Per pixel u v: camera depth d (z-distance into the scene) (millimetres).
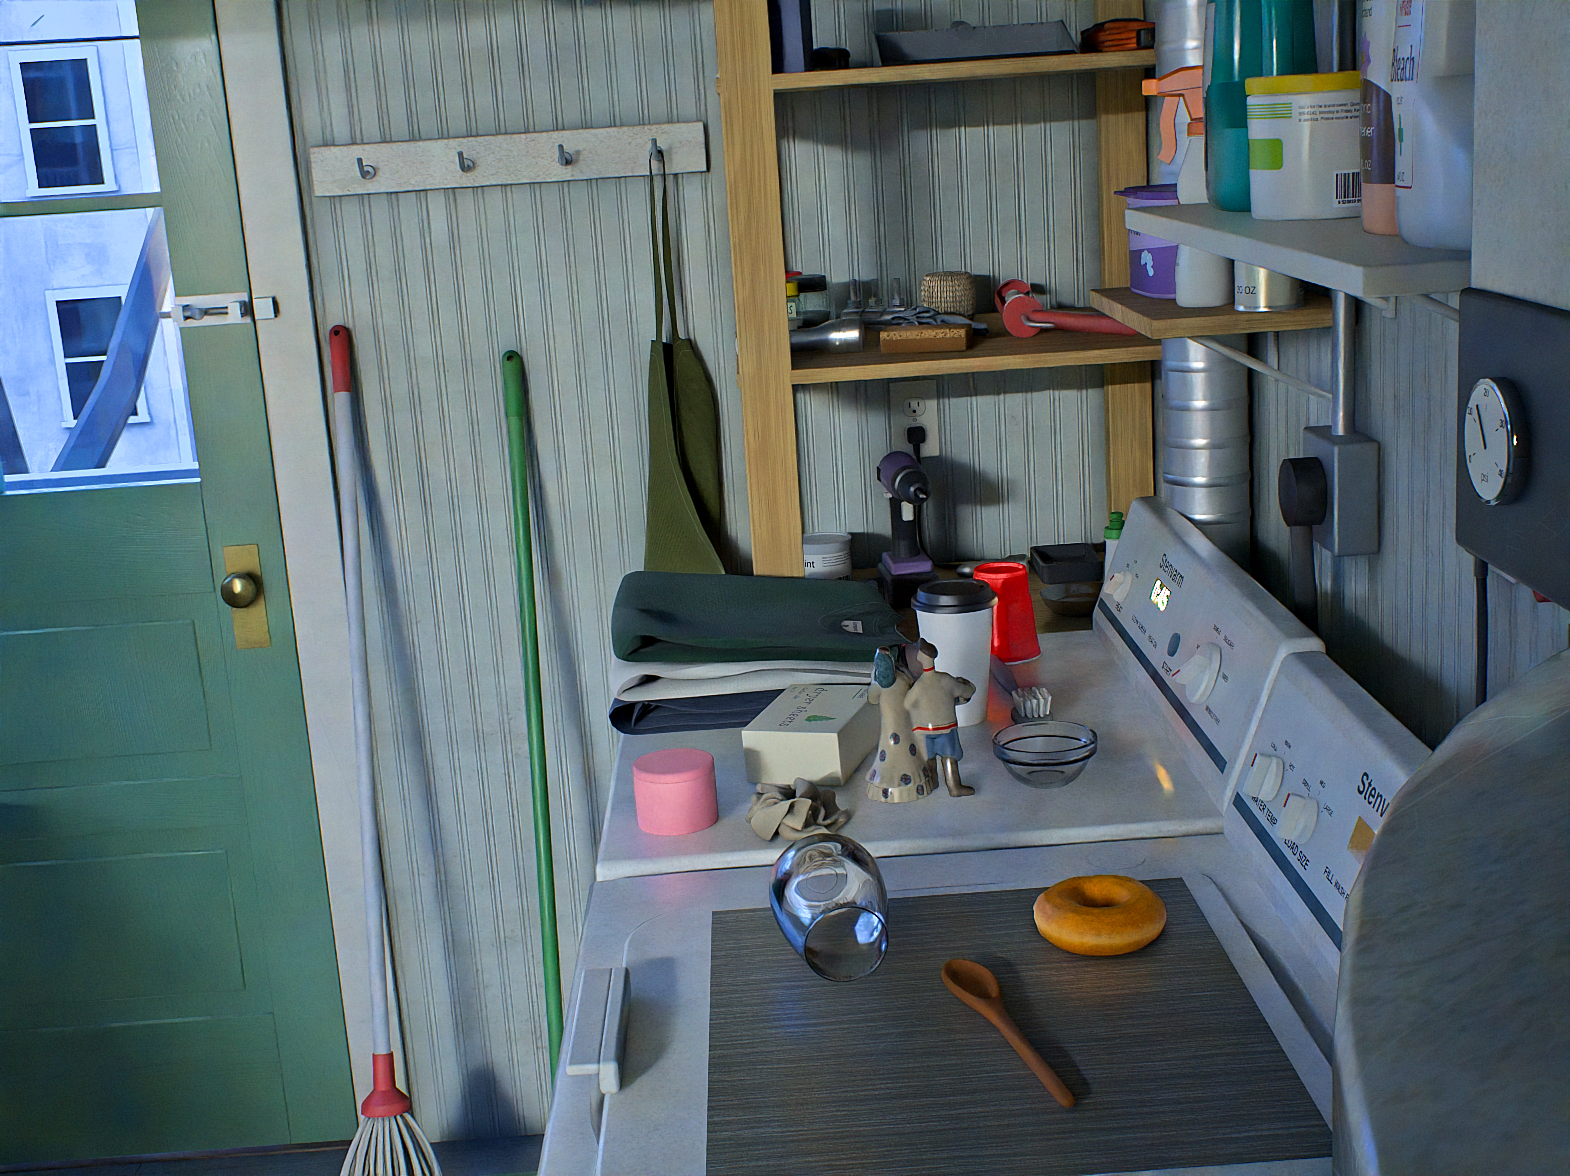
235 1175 3130
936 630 2094
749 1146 1278
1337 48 1826
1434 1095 173
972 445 2952
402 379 2902
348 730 3007
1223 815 1815
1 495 2929
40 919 3093
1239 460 2315
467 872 3086
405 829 3066
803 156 2845
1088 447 2958
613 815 1923
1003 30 2604
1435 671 1760
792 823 1817
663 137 2813
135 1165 3181
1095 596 2697
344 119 2813
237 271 2862
